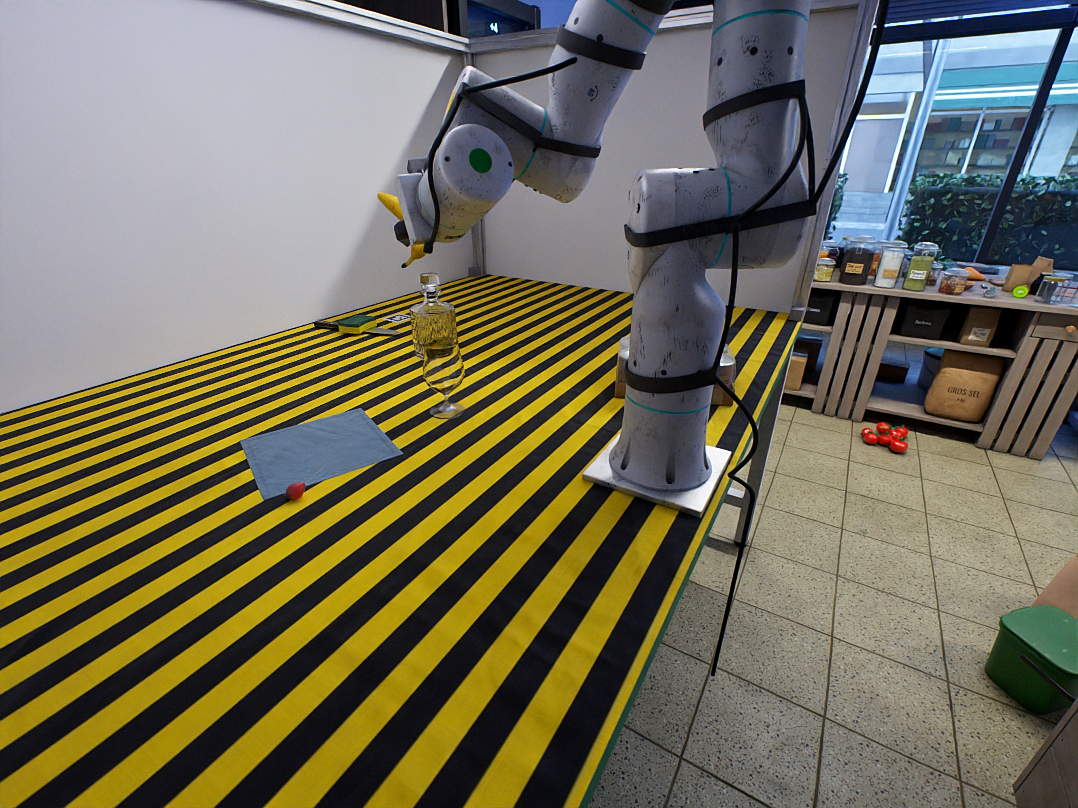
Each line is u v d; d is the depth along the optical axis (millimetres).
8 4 878
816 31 1312
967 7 3293
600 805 1181
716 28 581
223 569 613
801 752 1284
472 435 906
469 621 543
